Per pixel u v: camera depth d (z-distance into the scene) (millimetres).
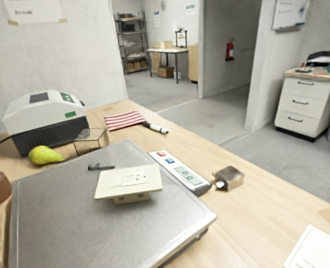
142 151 503
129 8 6087
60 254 279
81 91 1088
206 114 3015
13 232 318
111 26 1057
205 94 3684
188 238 287
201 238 342
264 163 1864
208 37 3245
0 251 350
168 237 289
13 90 913
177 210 330
